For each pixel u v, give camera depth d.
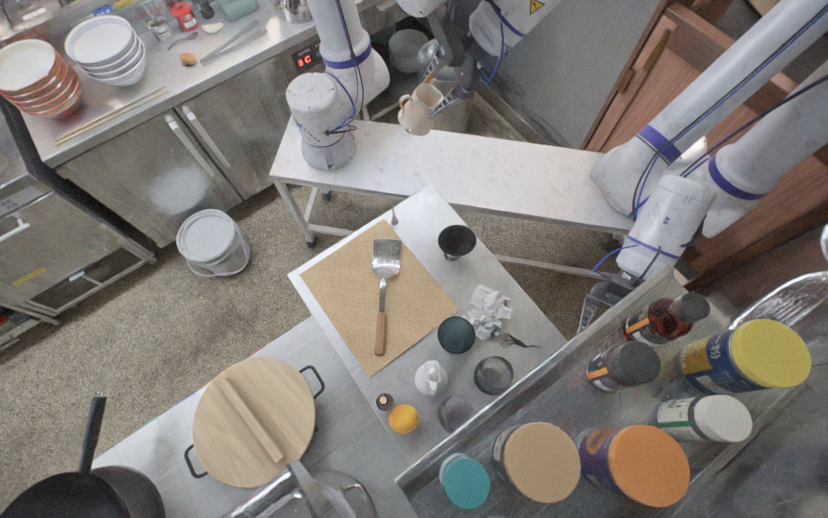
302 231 1.931
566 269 1.778
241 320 1.945
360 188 1.479
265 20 1.554
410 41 2.213
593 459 0.443
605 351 0.499
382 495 1.073
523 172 1.484
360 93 1.355
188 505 1.078
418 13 0.673
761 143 0.980
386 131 1.571
